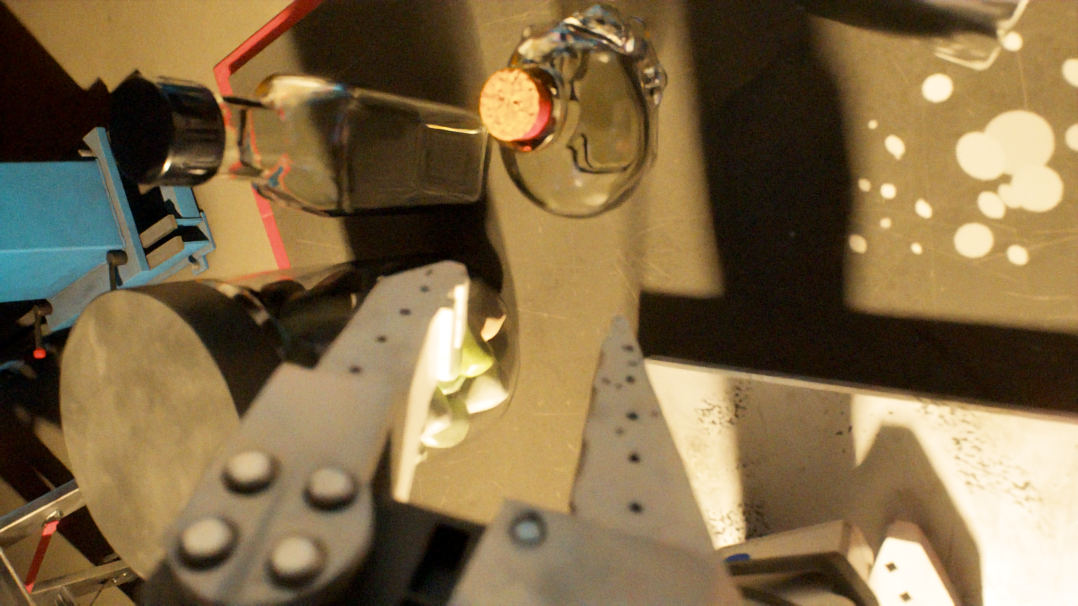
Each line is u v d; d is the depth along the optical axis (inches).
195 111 6.99
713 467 10.12
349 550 2.89
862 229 9.17
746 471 9.89
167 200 65.23
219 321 7.18
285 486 3.11
